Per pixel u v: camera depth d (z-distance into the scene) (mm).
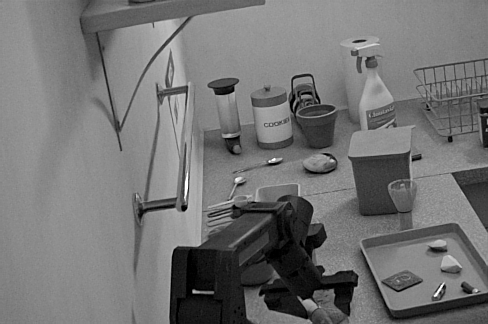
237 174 2597
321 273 1577
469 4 2875
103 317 1015
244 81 2941
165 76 2124
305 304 1674
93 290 987
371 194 2200
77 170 1005
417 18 2887
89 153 1088
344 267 2007
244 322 1275
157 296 1456
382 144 2210
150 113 1745
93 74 1196
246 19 2876
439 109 2828
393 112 2647
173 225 1833
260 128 2725
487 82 2960
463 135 2602
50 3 993
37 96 873
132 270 1260
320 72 2937
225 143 2843
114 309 1086
